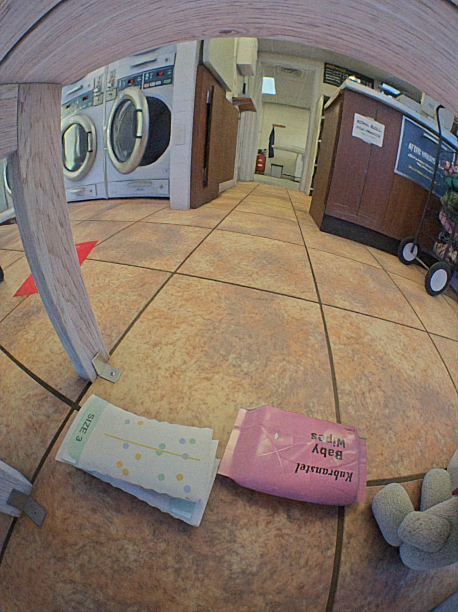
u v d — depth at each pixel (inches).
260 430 9.56
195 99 33.86
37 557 2.95
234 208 53.99
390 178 33.38
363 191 37.44
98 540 5.37
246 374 14.63
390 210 37.43
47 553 3.50
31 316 16.33
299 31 2.56
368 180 35.64
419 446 9.48
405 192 33.62
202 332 17.45
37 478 6.55
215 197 64.01
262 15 2.15
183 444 8.51
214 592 4.40
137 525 6.61
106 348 13.67
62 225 7.92
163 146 73.03
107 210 49.68
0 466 4.41
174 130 37.63
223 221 42.61
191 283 23.01
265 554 6.05
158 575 4.76
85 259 26.32
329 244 39.26
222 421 11.81
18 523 3.85
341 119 29.97
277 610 3.46
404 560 3.21
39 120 4.22
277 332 18.19
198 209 49.93
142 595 3.67
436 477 6.11
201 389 13.40
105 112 44.03
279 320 19.45
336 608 2.84
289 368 15.26
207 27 2.87
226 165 60.31
